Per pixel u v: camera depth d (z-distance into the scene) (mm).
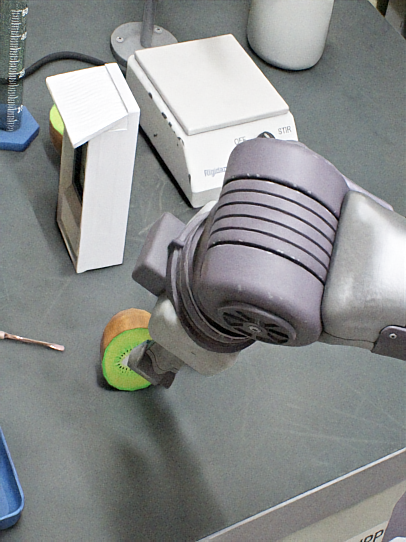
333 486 838
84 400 843
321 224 537
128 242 976
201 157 1016
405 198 1101
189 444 833
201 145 1017
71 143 932
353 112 1190
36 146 1044
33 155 1034
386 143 1162
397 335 533
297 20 1181
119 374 845
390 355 559
